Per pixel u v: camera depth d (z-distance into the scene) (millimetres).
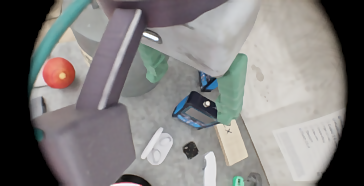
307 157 279
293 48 271
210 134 388
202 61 64
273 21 295
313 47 236
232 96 108
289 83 295
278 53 303
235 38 50
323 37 215
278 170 356
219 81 100
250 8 53
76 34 172
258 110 386
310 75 253
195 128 368
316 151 259
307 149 278
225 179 352
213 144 379
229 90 104
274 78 325
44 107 263
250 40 361
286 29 274
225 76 91
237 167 377
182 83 419
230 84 95
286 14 265
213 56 57
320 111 246
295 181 310
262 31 325
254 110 399
